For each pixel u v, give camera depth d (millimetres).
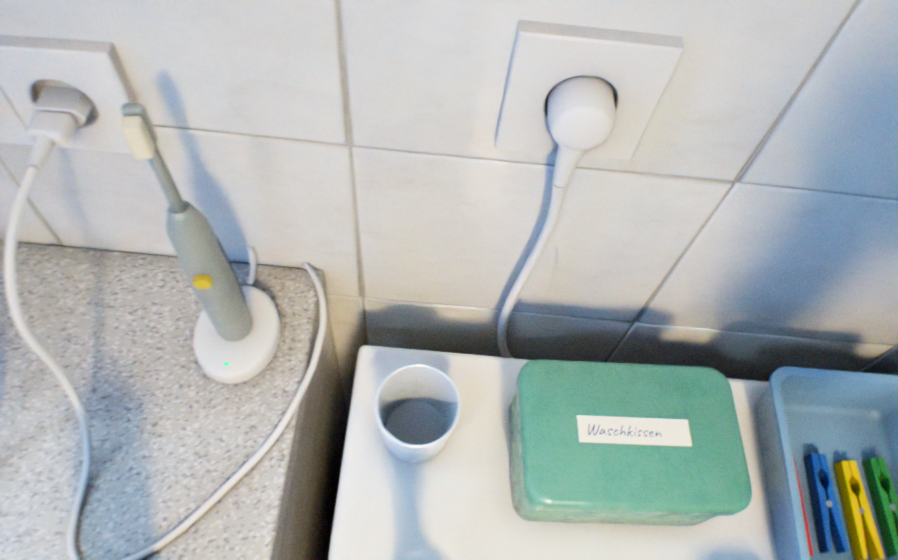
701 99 372
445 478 489
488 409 517
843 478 496
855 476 495
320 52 360
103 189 482
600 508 415
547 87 358
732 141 398
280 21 345
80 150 446
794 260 503
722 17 325
